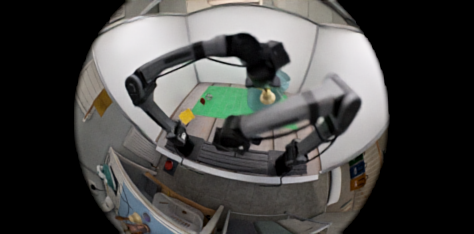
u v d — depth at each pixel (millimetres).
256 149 492
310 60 513
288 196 765
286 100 149
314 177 328
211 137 551
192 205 620
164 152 477
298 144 248
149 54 322
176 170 1048
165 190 680
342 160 196
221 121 629
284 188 852
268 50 136
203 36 597
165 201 537
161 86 524
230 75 900
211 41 125
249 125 183
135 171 625
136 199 159
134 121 343
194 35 587
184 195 828
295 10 312
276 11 299
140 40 203
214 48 134
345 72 178
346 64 148
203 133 570
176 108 739
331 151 306
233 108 704
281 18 338
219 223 608
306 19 237
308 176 344
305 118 122
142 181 618
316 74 489
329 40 200
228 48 141
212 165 431
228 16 426
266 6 280
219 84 962
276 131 561
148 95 176
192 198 816
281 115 140
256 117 182
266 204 751
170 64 136
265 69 180
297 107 123
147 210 147
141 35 186
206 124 616
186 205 572
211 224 295
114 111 389
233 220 472
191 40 630
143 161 802
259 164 400
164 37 362
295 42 464
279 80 254
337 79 74
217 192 894
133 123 327
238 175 407
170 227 129
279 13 306
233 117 236
